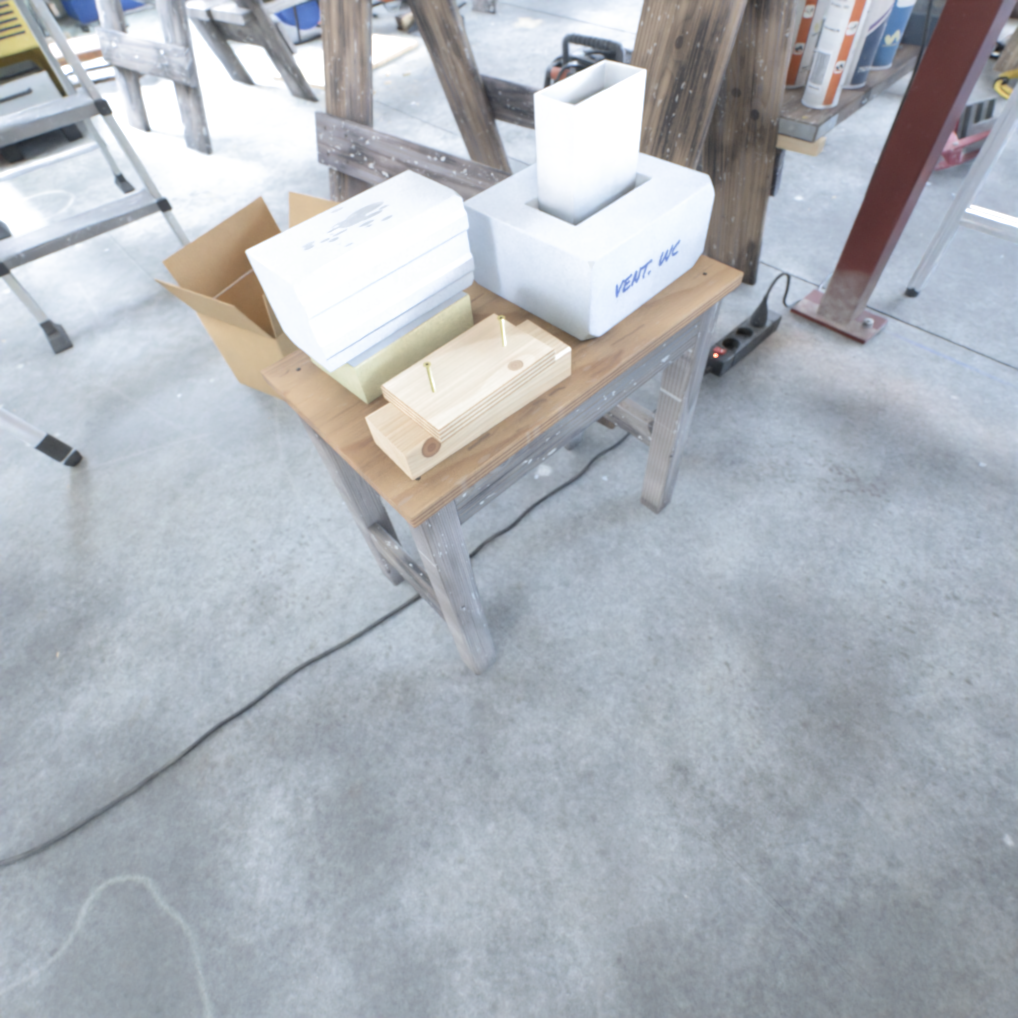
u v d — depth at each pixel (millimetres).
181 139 2296
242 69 2531
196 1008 707
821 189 1715
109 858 811
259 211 1294
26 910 782
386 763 858
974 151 1703
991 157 1133
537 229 608
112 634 1019
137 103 2306
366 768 856
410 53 2691
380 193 576
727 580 991
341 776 852
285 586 1050
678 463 993
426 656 951
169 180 2084
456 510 593
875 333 1322
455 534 617
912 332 1322
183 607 1040
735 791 802
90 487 1229
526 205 639
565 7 2924
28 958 750
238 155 2166
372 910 753
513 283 676
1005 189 1642
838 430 1168
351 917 750
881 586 964
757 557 1013
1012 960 678
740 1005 672
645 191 638
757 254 1369
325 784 847
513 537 1075
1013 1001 657
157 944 748
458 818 808
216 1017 701
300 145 2177
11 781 883
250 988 715
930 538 1010
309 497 1168
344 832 808
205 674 962
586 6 2908
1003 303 1357
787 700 868
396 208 556
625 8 2843
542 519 1094
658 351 700
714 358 1261
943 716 839
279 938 742
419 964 716
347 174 1399
